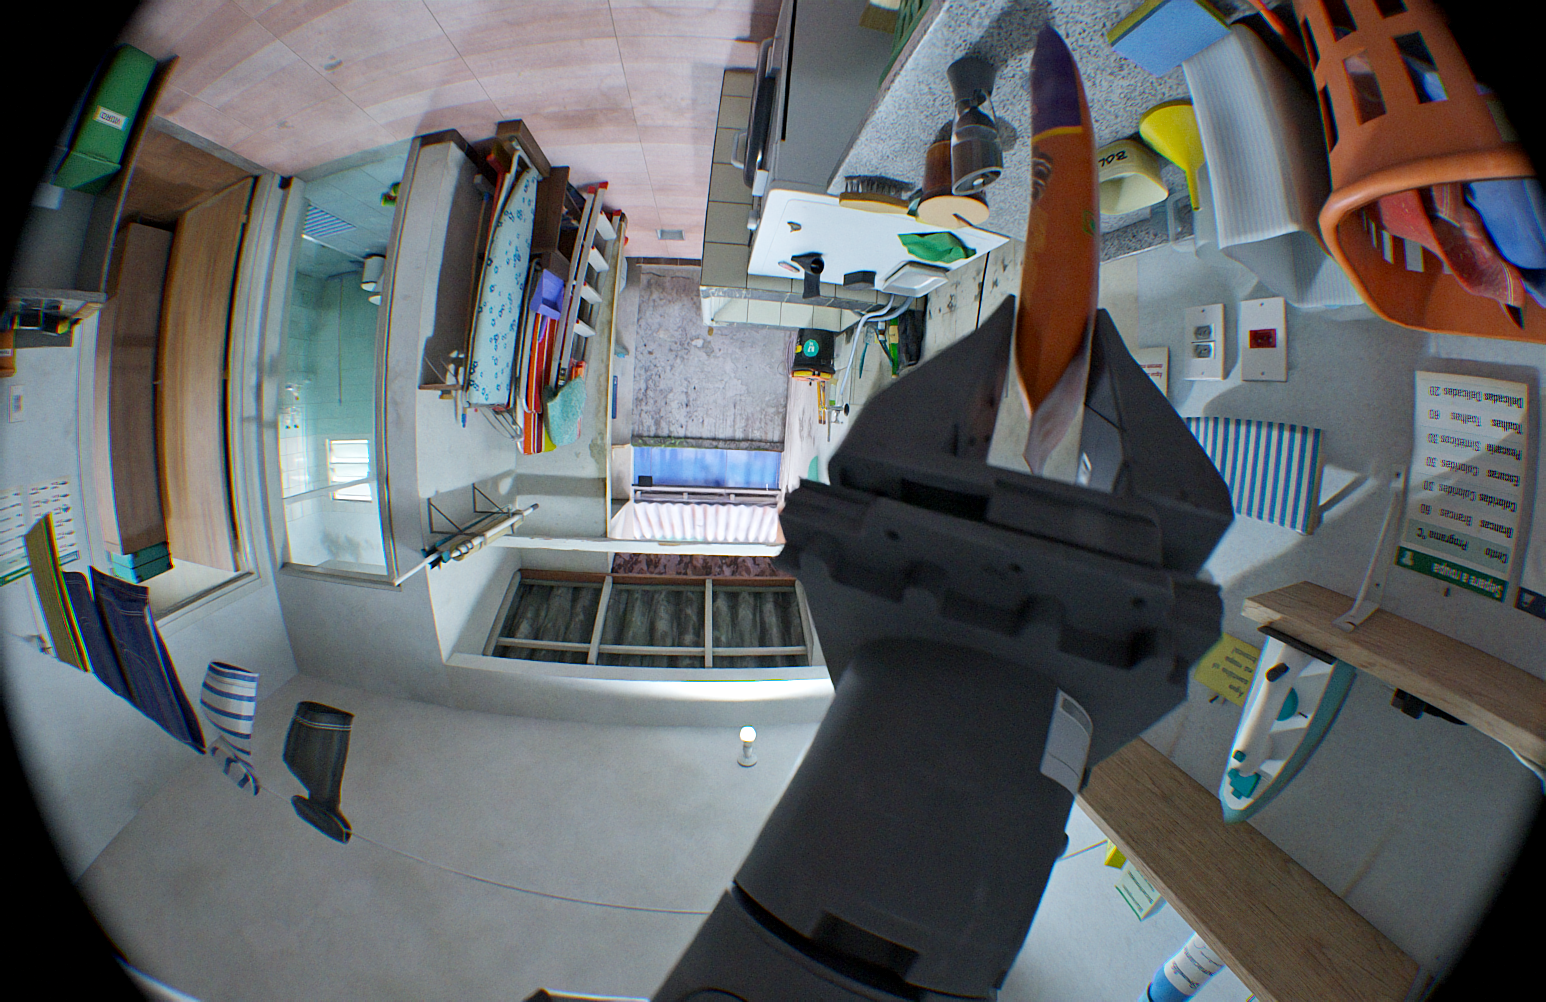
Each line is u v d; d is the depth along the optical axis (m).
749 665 2.540
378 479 1.545
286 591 1.508
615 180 2.086
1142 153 0.394
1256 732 0.244
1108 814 0.444
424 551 1.605
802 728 2.059
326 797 0.302
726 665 2.546
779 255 1.181
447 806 1.210
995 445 1.126
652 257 3.426
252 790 0.266
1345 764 0.228
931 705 0.069
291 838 0.723
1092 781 0.514
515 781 1.447
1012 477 0.070
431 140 1.299
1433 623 0.154
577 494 2.807
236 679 0.279
